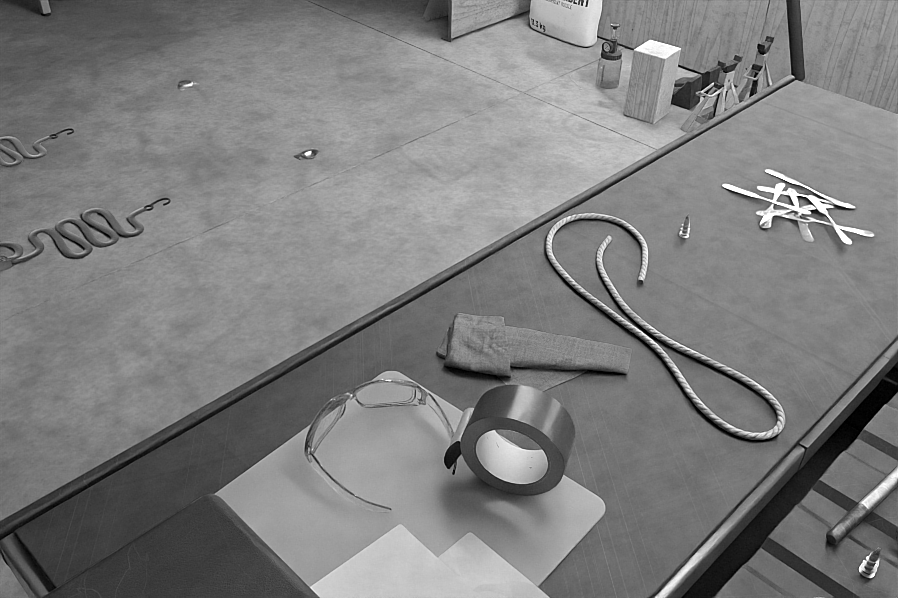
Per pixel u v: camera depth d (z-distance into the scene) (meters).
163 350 2.465
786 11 3.606
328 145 3.418
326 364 1.103
